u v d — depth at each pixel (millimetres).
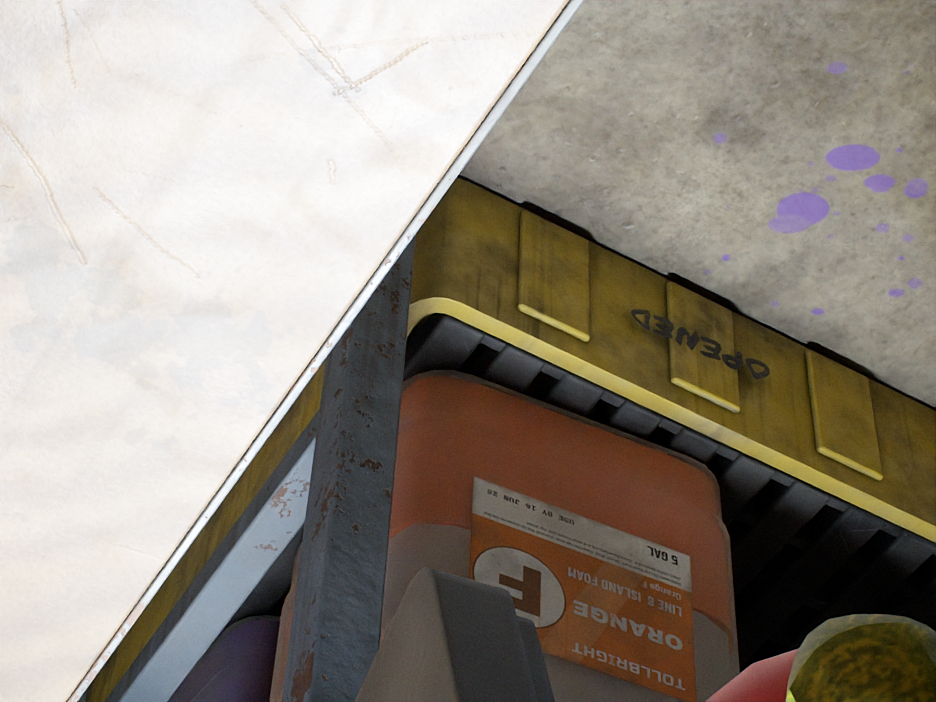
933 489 1710
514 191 1668
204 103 540
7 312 586
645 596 1487
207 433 612
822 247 1693
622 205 1673
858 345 1755
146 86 538
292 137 546
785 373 1710
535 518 1493
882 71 1587
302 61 531
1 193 560
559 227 1669
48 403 607
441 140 545
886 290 1718
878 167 1642
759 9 1557
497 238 1627
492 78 533
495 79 533
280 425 1729
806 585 1722
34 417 610
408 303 1471
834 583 1743
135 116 543
